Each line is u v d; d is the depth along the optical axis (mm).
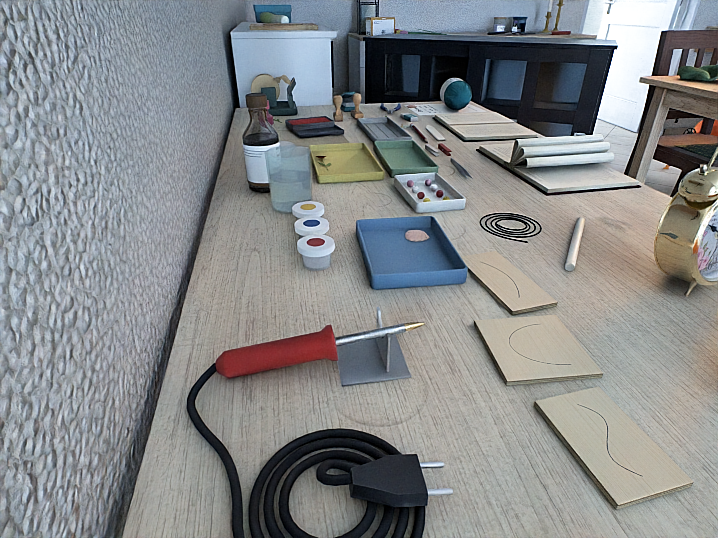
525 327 437
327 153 948
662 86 1859
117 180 355
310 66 1391
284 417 349
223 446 319
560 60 1895
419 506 281
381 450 324
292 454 313
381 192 763
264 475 300
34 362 220
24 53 237
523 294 486
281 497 285
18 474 200
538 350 408
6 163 213
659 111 1956
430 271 500
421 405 359
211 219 667
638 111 4091
